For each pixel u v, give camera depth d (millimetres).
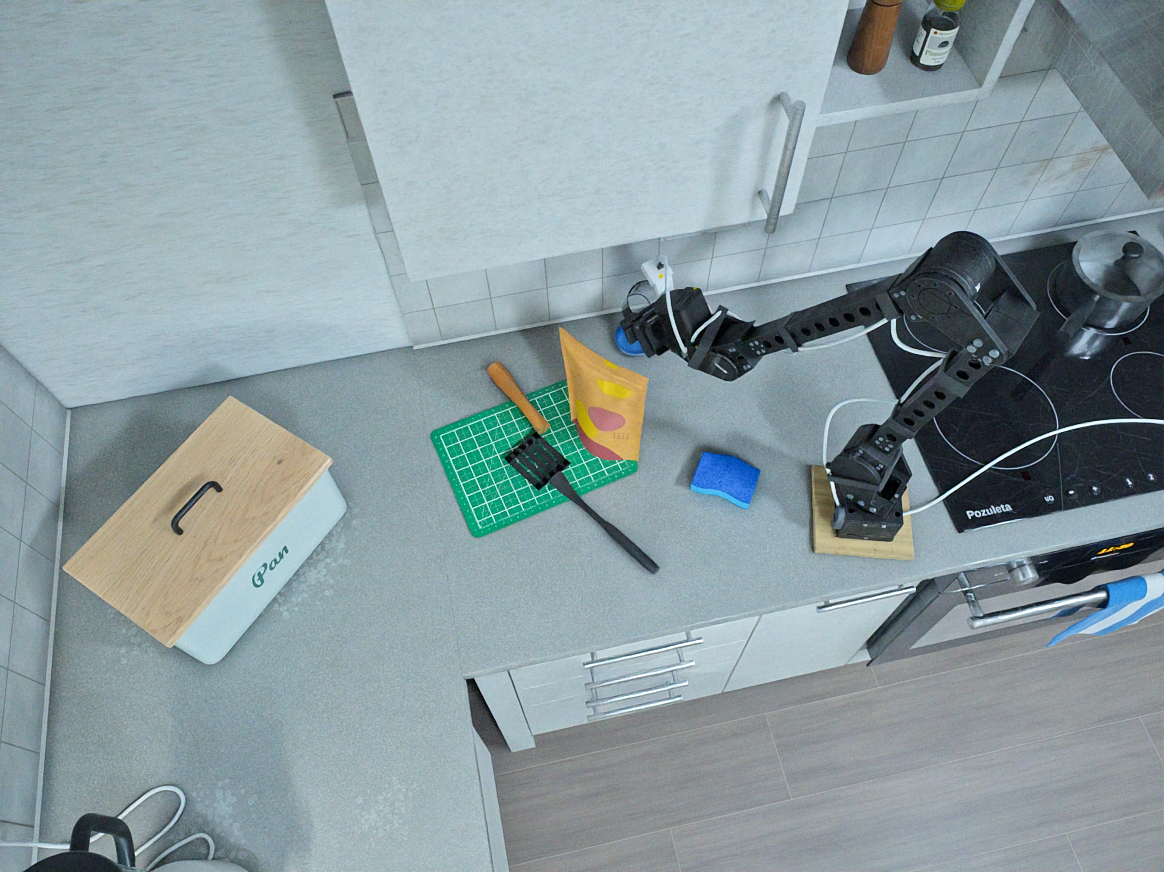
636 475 1474
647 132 862
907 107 1086
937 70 1101
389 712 1295
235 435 1333
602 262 1513
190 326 1446
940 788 2072
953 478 1453
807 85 854
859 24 1062
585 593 1377
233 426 1341
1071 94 1402
